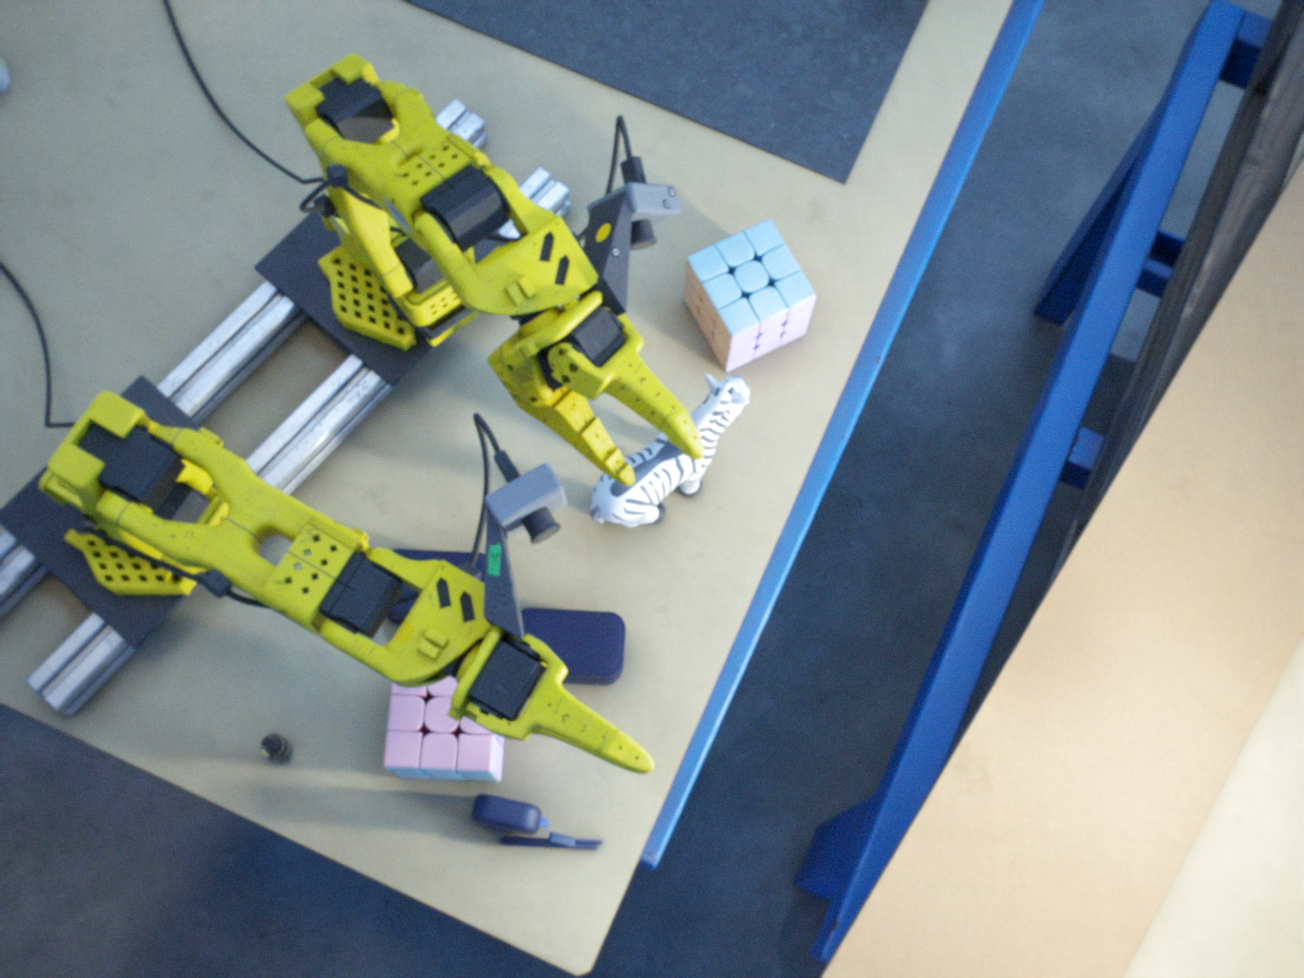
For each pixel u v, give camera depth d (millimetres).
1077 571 1231
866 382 1230
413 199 724
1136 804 1178
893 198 1112
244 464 743
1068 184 2108
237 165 1098
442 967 1770
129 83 1113
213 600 1004
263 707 984
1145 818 1175
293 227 1085
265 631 999
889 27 1152
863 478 1969
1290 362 1294
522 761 981
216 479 739
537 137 1115
